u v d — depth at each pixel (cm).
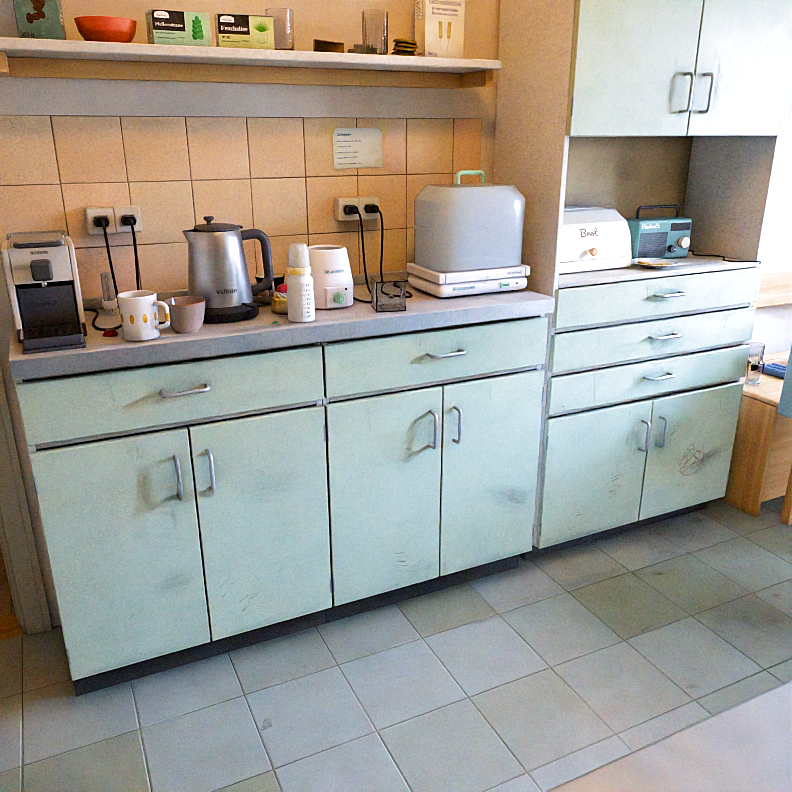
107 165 176.3
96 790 155.6
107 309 178.0
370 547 198.0
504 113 211.8
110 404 156.1
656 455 240.4
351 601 200.9
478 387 197.2
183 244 189.7
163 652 180.3
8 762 162.5
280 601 190.7
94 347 151.9
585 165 234.9
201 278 169.0
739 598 219.4
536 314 195.7
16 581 197.3
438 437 196.6
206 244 166.8
